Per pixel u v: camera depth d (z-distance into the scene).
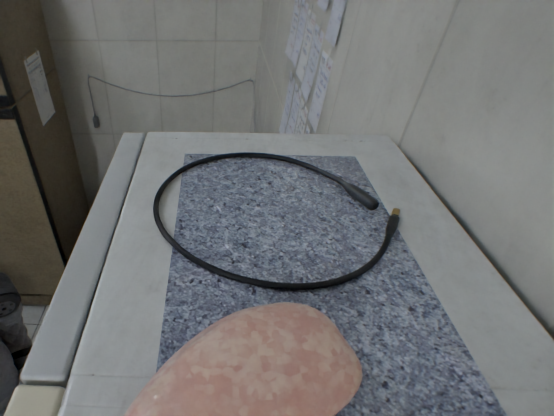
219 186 0.373
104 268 0.290
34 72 1.850
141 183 0.381
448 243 0.308
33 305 2.666
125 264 0.292
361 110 0.625
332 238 0.312
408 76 0.480
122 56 2.108
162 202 0.355
